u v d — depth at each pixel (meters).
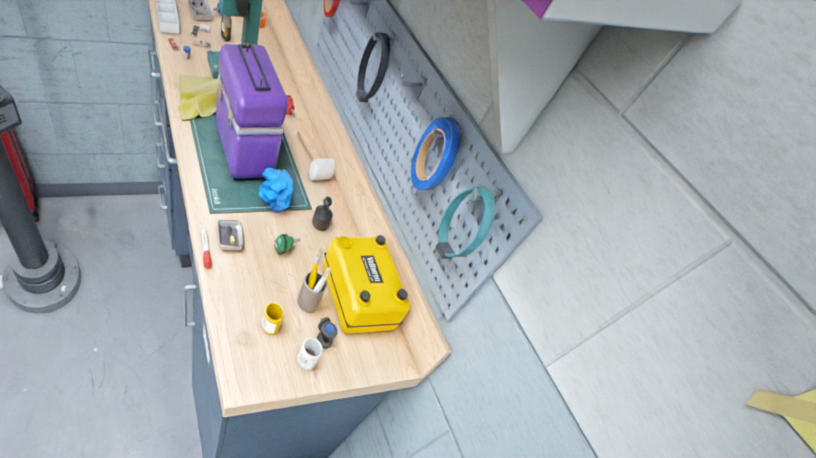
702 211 0.399
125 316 1.926
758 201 0.362
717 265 0.393
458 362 0.751
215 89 1.203
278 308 0.817
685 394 0.429
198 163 1.048
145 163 2.167
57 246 1.995
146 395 1.757
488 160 0.623
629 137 0.451
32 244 1.698
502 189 0.618
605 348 0.501
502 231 0.613
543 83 0.506
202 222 0.953
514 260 0.611
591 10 0.333
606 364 0.502
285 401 0.781
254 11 1.141
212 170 1.039
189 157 1.054
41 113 1.850
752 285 0.372
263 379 0.784
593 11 0.334
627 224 0.463
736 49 0.365
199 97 1.127
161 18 1.337
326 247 0.976
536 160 0.560
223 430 0.941
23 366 1.735
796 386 0.353
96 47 1.687
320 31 1.105
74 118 1.899
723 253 0.388
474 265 0.674
